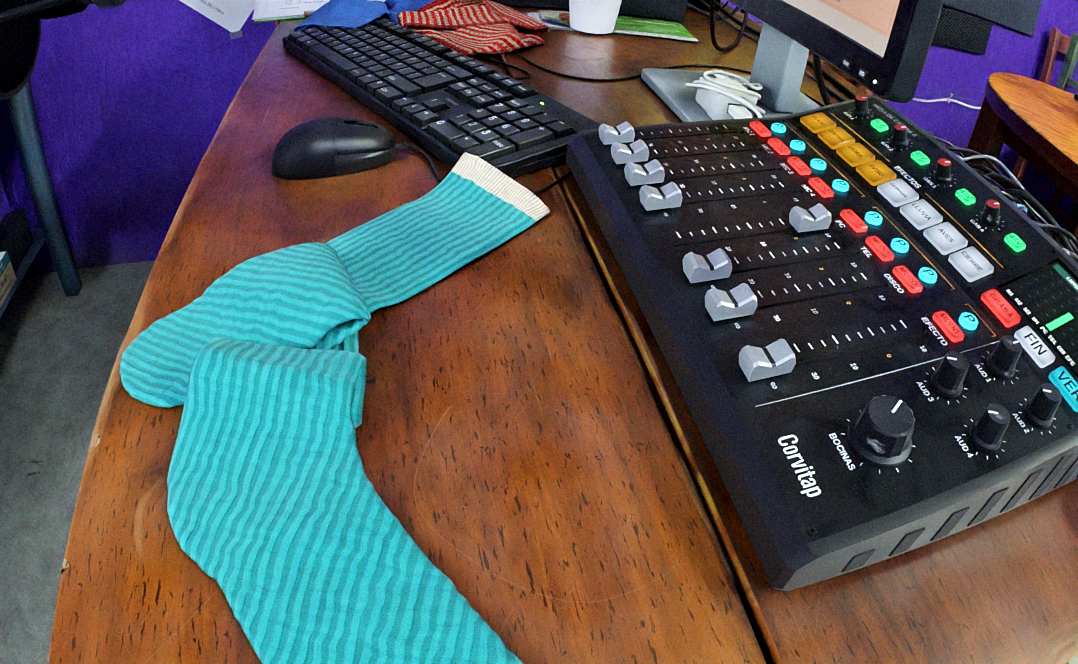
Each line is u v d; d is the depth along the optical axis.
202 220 0.404
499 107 0.526
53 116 1.225
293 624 0.208
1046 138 0.854
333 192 0.443
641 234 0.374
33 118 1.125
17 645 0.728
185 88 1.313
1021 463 0.241
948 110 1.853
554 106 0.544
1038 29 1.695
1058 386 0.270
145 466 0.252
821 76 0.528
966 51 1.714
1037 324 0.303
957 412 0.267
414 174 0.471
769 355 0.285
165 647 0.191
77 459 1.054
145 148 1.370
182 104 1.335
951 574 0.249
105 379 1.226
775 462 0.253
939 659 0.216
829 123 0.476
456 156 0.469
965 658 0.215
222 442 0.260
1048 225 0.411
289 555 0.227
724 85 0.576
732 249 0.362
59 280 1.460
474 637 0.215
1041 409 0.252
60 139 1.269
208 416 0.264
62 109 1.225
